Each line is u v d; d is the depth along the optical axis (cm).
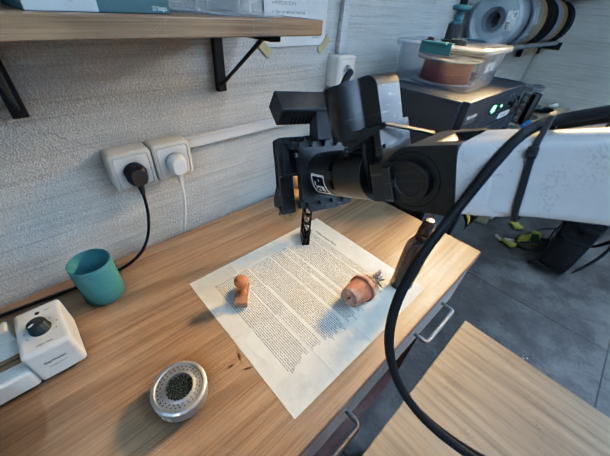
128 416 42.5
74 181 56.8
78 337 48.5
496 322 161.4
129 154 56.8
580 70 201.1
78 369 47.3
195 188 76.2
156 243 76.6
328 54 83.8
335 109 27.9
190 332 53.6
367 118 26.9
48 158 52.2
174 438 40.7
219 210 85.6
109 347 50.4
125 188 59.6
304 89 84.3
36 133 49.4
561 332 158.7
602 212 17.1
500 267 196.9
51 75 47.1
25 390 43.4
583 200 17.5
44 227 57.3
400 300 23.0
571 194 17.8
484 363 48.7
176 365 45.7
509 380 46.7
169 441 40.4
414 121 86.5
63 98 49.5
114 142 58.1
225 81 63.6
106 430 41.0
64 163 54.2
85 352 47.9
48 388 44.8
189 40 58.0
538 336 155.9
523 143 18.8
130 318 55.1
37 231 56.8
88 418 42.0
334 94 27.3
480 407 43.2
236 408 44.1
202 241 73.4
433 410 42.5
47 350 42.6
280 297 61.0
